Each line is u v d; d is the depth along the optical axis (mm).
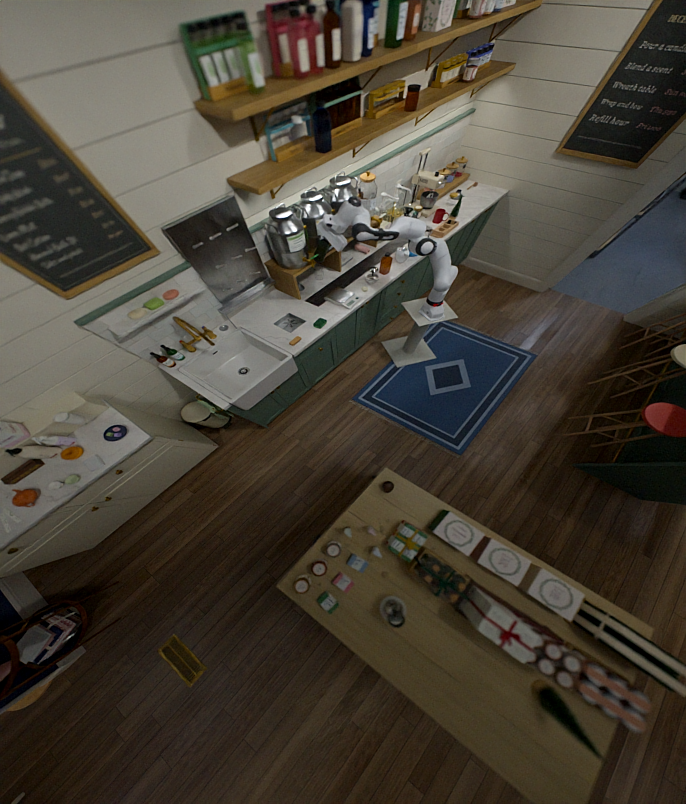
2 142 662
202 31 774
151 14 692
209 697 1491
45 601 1717
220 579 1747
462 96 1779
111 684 1528
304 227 1304
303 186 1389
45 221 810
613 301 2772
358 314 1866
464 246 2596
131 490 1592
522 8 1372
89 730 1445
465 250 2757
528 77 1687
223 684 1514
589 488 1938
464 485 1973
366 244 1961
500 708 925
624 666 965
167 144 893
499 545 1081
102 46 674
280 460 2100
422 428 2186
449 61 1423
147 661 1569
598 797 1290
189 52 760
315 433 2196
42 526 1244
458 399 2298
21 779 1371
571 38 1490
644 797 1286
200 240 1170
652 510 1860
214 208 1116
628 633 878
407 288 2245
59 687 1528
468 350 2534
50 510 1168
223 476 2056
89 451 1283
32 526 1159
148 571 1779
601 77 1545
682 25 1296
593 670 894
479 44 1563
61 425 1258
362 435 2176
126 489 1543
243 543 1840
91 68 685
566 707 855
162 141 879
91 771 1377
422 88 1492
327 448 2134
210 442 2009
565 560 1739
